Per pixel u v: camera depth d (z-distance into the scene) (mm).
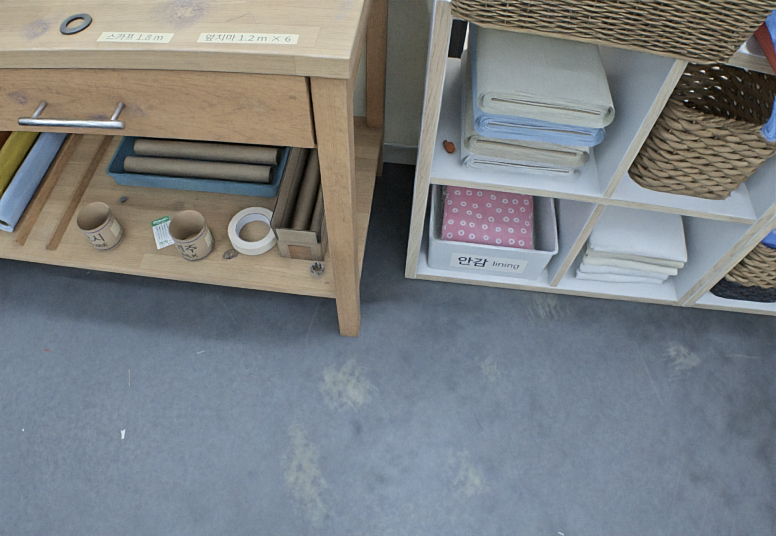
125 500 1019
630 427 1137
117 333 1221
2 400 1114
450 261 1255
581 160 936
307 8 597
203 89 611
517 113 836
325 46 557
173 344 1213
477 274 1301
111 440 1085
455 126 1060
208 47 554
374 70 1176
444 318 1273
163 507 1018
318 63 557
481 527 1022
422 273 1299
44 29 580
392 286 1315
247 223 1162
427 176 983
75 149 1275
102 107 649
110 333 1220
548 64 842
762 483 1060
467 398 1169
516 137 890
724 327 1277
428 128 876
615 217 1208
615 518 1030
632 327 1272
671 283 1304
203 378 1173
